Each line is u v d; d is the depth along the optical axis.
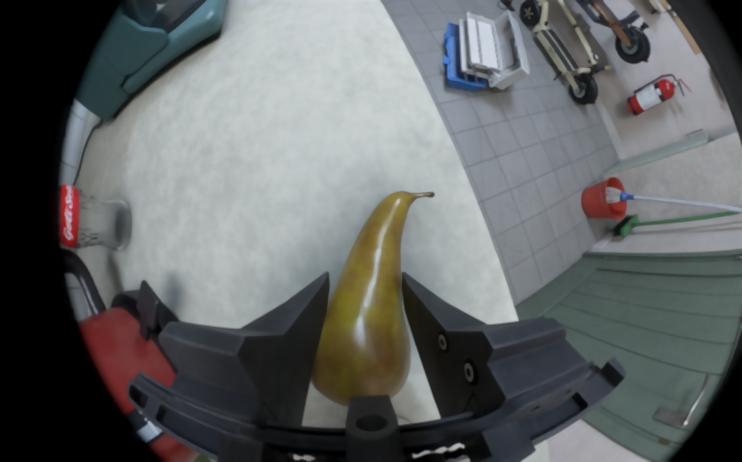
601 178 1.357
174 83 0.131
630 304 0.607
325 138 0.153
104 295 0.077
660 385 0.234
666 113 0.889
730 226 0.362
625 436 0.178
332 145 0.153
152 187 0.118
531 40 1.445
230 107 0.142
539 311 0.929
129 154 0.112
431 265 0.153
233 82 0.144
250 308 0.126
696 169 0.621
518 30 1.026
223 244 0.129
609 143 1.442
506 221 1.154
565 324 0.750
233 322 0.122
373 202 0.153
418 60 1.206
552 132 1.312
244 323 0.124
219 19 0.126
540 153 1.264
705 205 0.498
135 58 0.075
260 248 0.134
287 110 0.150
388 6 1.246
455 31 1.238
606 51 1.137
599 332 0.592
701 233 0.550
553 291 1.034
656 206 0.959
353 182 0.152
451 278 0.155
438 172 0.164
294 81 0.154
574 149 1.334
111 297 0.083
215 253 0.126
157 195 0.119
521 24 1.464
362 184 0.153
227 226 0.131
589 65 1.348
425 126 0.167
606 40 1.083
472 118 1.207
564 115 1.366
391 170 0.158
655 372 0.284
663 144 0.999
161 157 0.123
